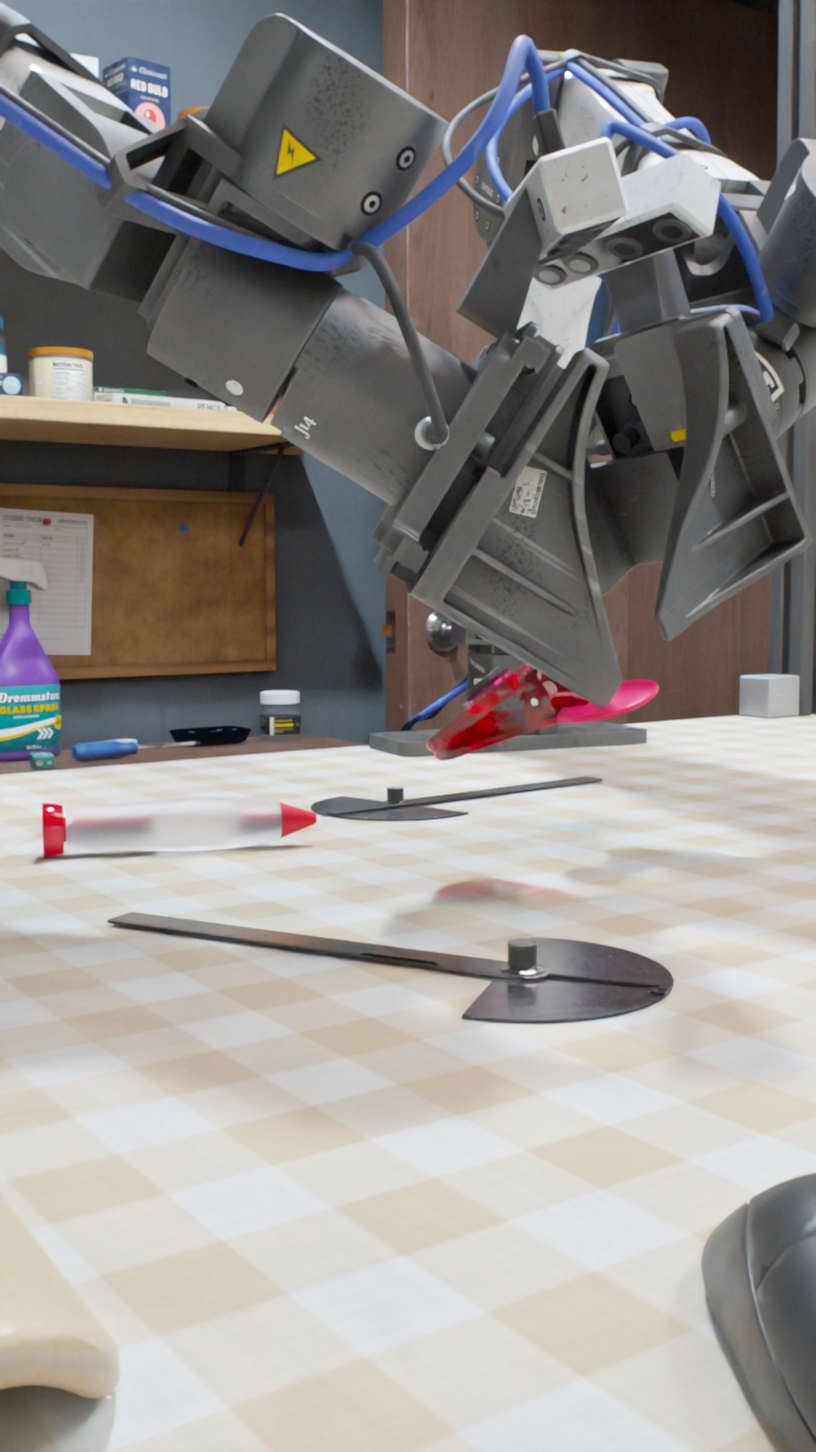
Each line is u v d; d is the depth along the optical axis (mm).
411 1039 360
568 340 913
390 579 2153
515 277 484
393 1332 218
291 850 618
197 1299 228
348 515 2230
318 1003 391
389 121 441
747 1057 345
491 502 465
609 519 630
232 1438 190
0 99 439
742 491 565
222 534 2096
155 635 2048
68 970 425
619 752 975
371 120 439
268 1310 225
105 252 474
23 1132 298
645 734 1025
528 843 633
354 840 642
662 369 572
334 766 904
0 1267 200
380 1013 382
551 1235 251
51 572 1952
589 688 500
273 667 2157
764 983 409
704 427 543
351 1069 338
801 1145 290
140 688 2054
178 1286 232
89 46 1933
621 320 597
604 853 609
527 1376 205
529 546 486
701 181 547
